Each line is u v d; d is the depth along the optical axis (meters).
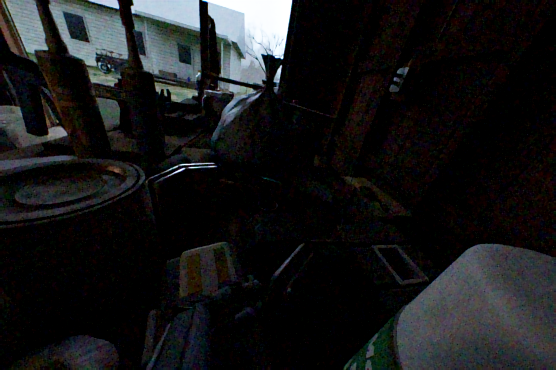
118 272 0.162
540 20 0.517
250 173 0.496
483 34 0.684
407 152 1.014
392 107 1.163
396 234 0.261
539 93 0.559
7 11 1.603
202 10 1.258
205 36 1.331
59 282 0.133
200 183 0.297
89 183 0.159
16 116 1.354
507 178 0.609
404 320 0.072
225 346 0.074
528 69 0.573
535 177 0.549
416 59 0.971
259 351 0.113
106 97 0.392
